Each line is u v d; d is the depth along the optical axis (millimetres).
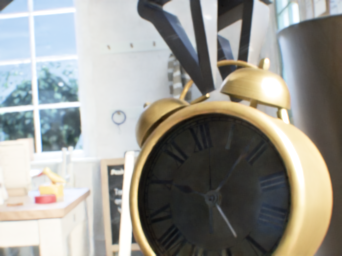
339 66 429
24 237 2029
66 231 2165
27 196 2485
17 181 2551
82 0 4812
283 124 391
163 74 4830
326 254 483
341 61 427
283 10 3777
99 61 4832
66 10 4956
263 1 492
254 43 443
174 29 412
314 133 464
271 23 4128
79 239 2616
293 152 356
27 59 4956
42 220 2023
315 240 384
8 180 2554
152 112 413
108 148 4832
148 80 4831
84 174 4833
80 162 4785
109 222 4416
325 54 435
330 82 437
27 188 2547
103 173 4493
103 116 4832
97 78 4832
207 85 407
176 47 411
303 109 472
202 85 409
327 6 2610
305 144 389
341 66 428
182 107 441
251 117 369
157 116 410
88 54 4804
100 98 4832
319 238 389
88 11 4807
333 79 435
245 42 442
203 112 386
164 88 4830
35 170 4474
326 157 457
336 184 454
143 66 4831
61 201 2215
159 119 432
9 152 2553
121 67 4831
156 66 4830
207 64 403
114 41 4831
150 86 4831
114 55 4831
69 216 2254
